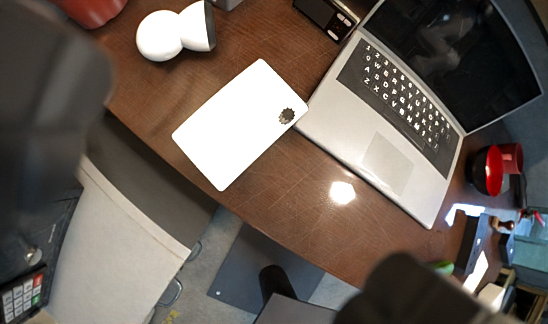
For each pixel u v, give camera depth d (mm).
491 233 406
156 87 292
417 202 335
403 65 339
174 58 297
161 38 232
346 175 331
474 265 338
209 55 306
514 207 441
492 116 285
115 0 247
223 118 219
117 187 308
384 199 341
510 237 379
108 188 298
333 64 322
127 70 284
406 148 335
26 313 147
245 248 1009
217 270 993
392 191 327
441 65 291
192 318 951
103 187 297
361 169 319
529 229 1636
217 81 307
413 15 254
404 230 347
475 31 205
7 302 89
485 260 400
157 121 290
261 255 1019
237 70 312
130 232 301
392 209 343
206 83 304
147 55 248
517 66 185
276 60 322
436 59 289
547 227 1335
